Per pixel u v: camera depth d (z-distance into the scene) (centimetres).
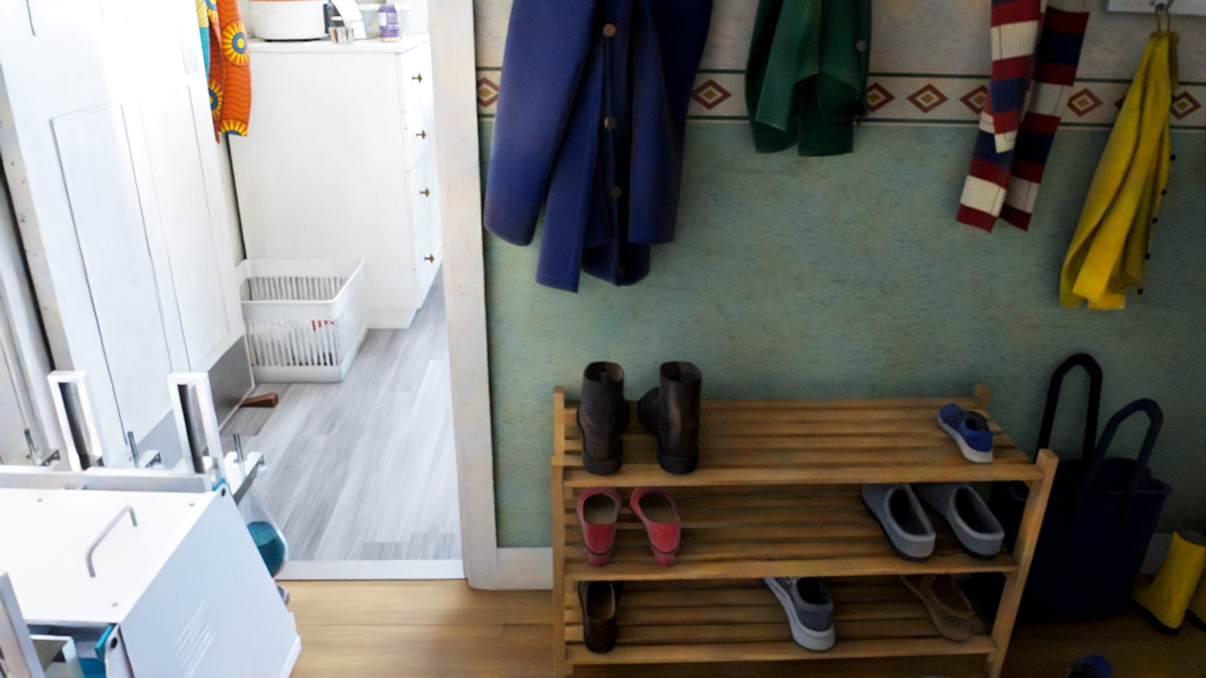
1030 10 120.8
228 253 231.7
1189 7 131.3
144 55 185.1
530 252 144.7
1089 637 159.6
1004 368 157.5
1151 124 131.4
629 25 116.0
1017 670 151.8
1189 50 135.5
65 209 157.4
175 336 201.7
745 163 140.2
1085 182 143.8
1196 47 135.4
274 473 209.2
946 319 153.0
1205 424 164.5
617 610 155.1
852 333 153.3
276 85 261.9
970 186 138.8
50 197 152.8
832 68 119.2
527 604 167.1
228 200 271.8
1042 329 154.6
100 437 126.9
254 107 264.2
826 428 145.6
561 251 126.0
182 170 204.2
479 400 153.8
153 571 103.0
